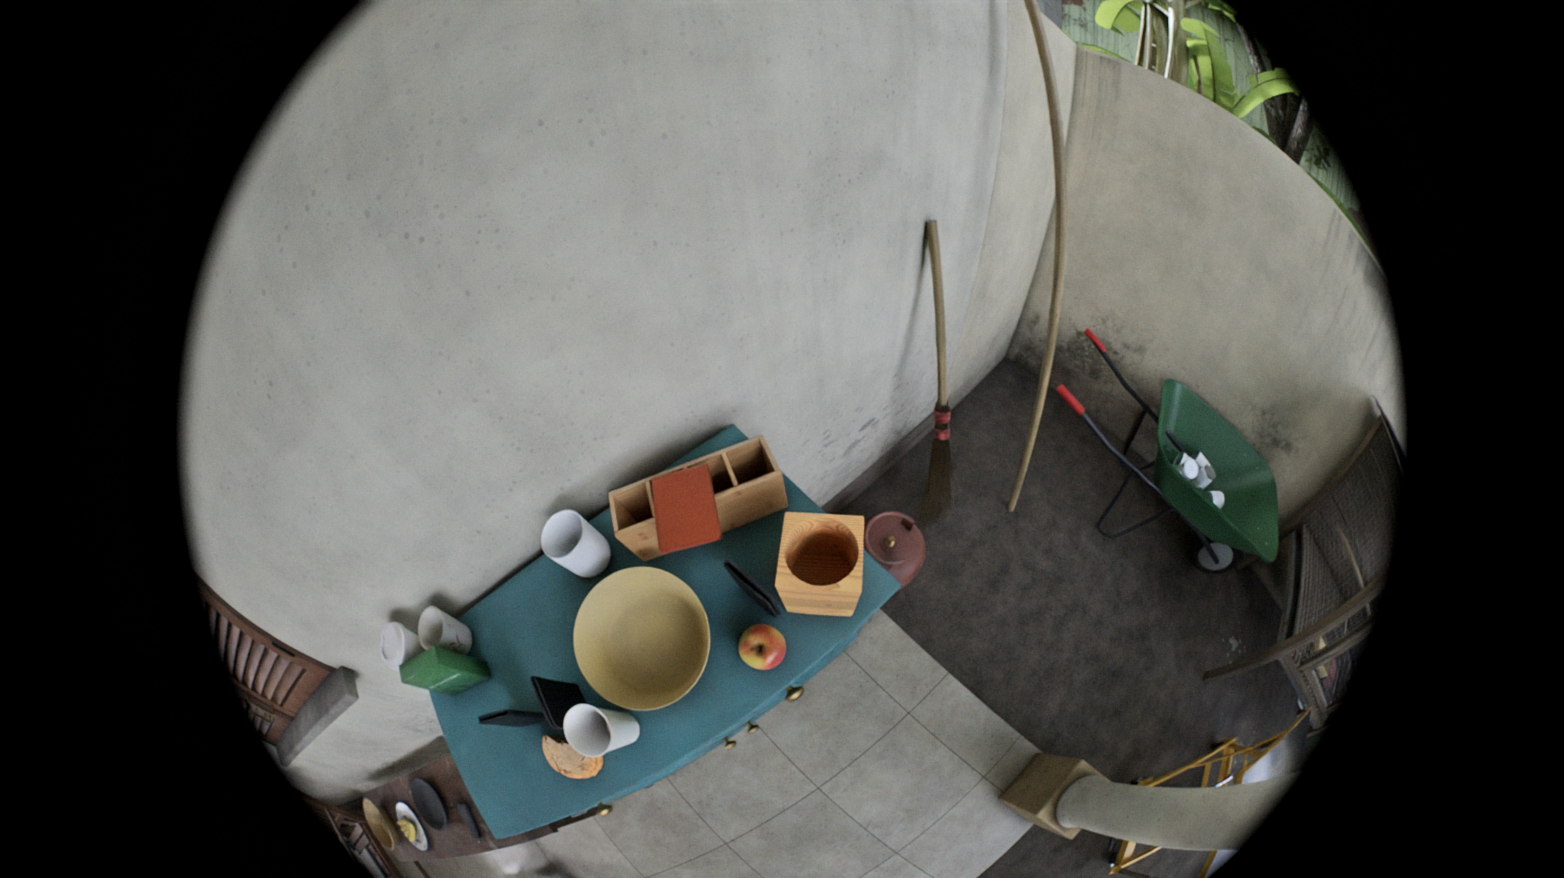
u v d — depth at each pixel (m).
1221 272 0.715
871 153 0.537
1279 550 0.701
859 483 1.456
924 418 1.562
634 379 0.532
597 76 0.236
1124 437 1.551
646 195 0.375
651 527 0.482
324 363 0.180
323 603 0.228
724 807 0.818
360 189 0.130
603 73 0.237
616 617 0.477
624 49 0.228
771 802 0.831
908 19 0.355
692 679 0.401
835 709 1.038
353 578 0.284
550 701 0.329
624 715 0.375
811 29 0.315
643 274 0.441
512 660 0.432
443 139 0.173
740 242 0.507
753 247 0.528
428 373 0.302
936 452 1.189
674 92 0.301
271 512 0.132
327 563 0.236
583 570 0.491
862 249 0.684
